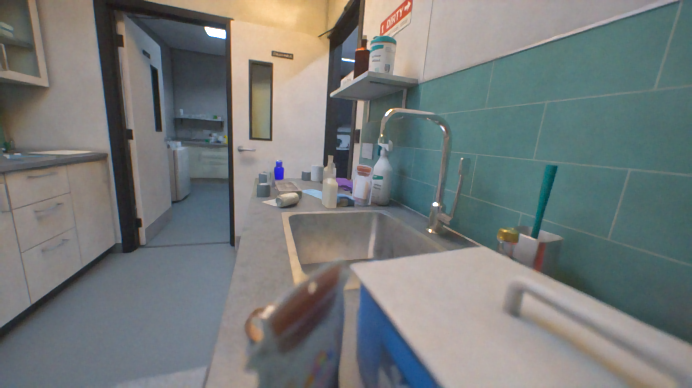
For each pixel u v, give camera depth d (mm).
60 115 1912
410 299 212
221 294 1770
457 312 200
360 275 245
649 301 365
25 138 1879
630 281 384
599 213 421
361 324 253
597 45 425
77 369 1163
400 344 185
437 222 705
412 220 826
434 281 243
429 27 874
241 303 366
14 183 1303
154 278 1898
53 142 1933
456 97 739
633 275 381
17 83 1749
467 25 709
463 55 722
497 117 607
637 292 377
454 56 757
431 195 847
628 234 387
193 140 5445
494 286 242
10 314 1288
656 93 360
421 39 919
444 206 698
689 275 331
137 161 2239
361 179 971
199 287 1830
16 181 1314
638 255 376
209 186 5098
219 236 2734
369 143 1338
